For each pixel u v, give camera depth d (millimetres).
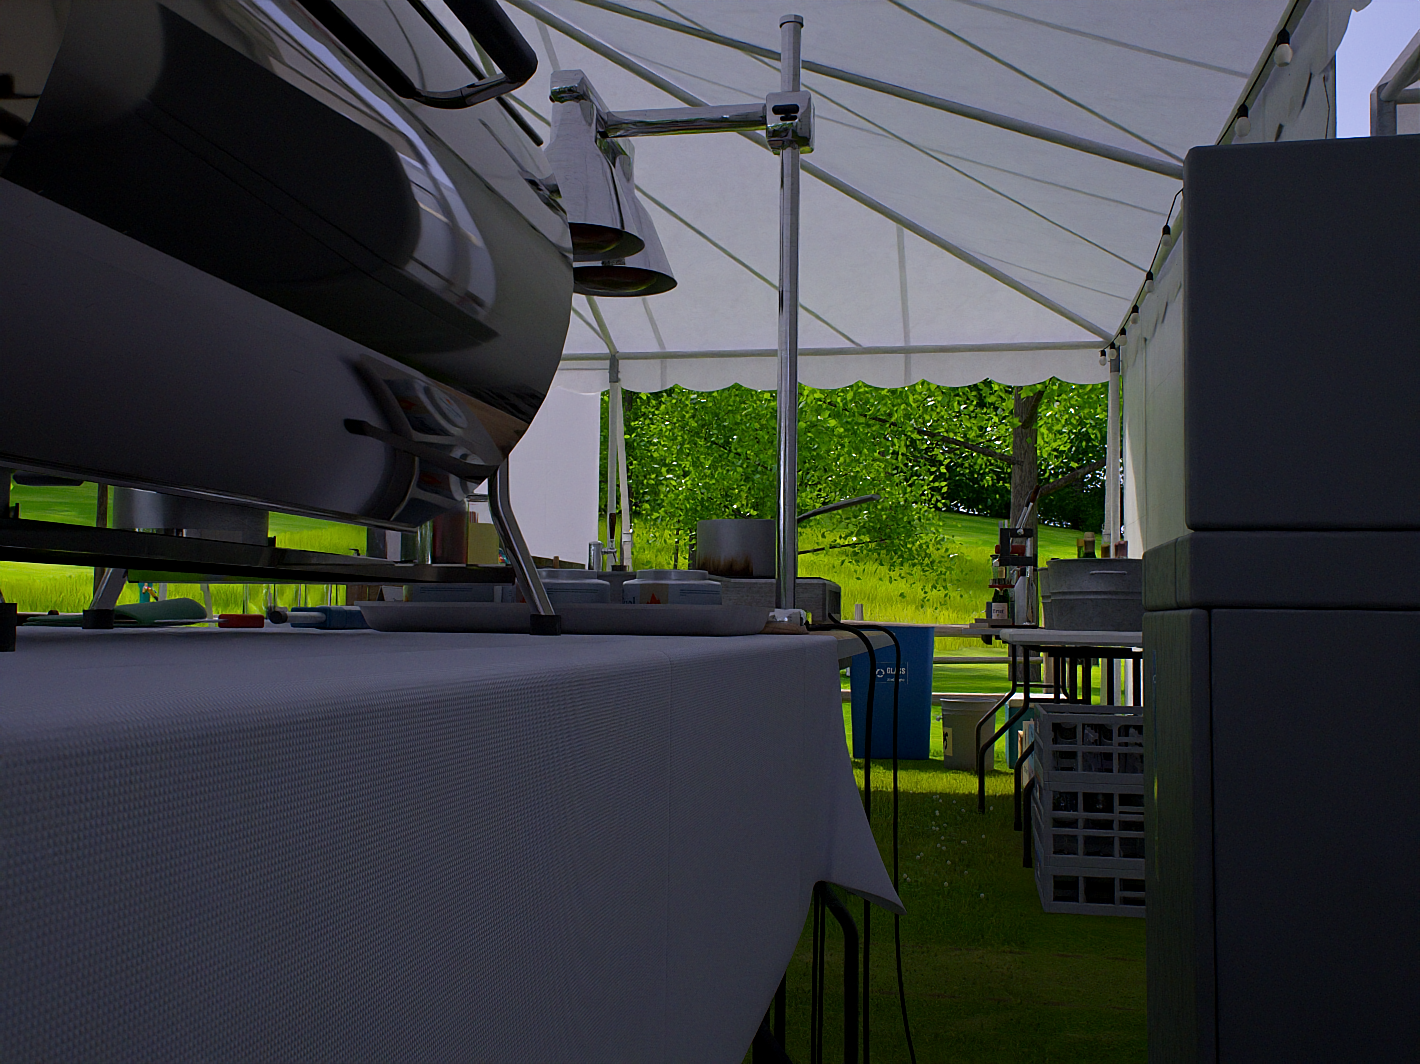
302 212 666
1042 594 5185
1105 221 6214
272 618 1167
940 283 7871
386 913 304
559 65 6471
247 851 246
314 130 657
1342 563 1748
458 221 839
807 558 40340
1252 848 1745
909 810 5642
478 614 1172
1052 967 3188
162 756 220
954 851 4750
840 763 1366
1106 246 6569
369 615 1192
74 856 199
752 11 5258
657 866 572
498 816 377
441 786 336
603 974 487
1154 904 2121
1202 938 1749
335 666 355
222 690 247
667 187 7230
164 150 558
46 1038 193
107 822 206
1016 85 5085
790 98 1671
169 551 795
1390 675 1729
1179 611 1884
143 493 893
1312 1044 1719
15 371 567
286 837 260
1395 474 1743
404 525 1065
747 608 1180
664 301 8251
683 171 7103
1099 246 6605
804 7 5060
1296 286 1779
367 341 780
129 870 211
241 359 685
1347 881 1723
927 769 7452
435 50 838
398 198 754
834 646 1351
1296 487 1763
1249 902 1742
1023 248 7084
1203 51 4305
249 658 414
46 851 193
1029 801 4500
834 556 41692
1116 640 4300
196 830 229
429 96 798
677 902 612
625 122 1719
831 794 1360
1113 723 3786
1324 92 3662
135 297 589
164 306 608
